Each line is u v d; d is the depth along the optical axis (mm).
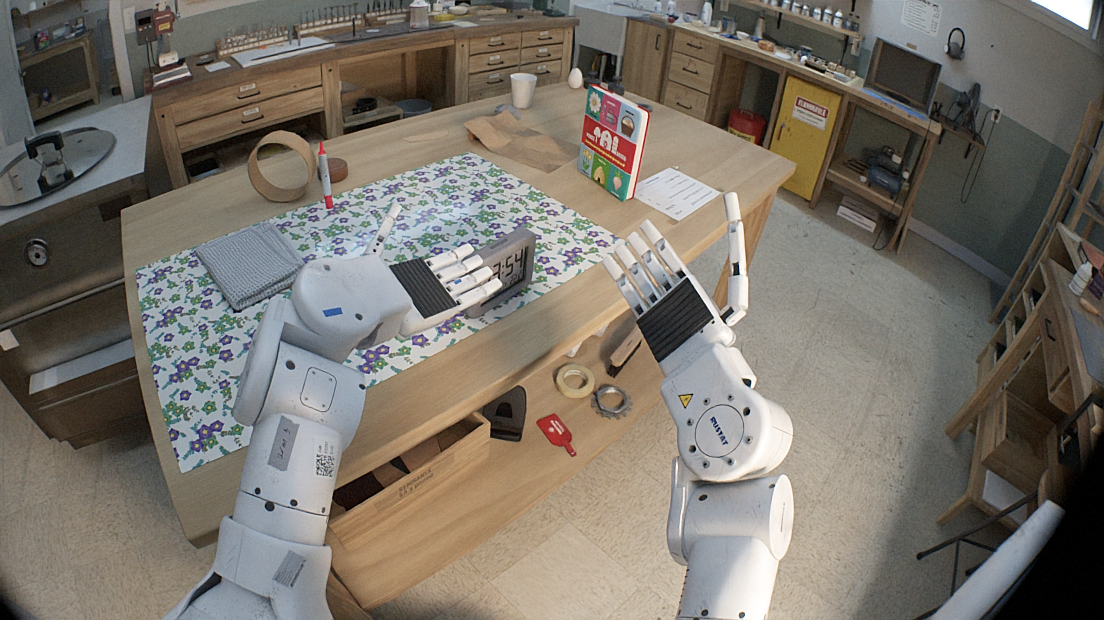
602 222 945
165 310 651
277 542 259
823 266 2334
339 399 346
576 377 1477
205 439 476
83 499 966
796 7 2820
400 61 3074
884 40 2234
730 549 280
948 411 1389
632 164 961
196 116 1801
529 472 1182
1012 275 2041
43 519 831
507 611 976
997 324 1812
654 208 1000
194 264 756
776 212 2813
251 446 310
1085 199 1012
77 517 901
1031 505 716
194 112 1787
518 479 1162
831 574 945
